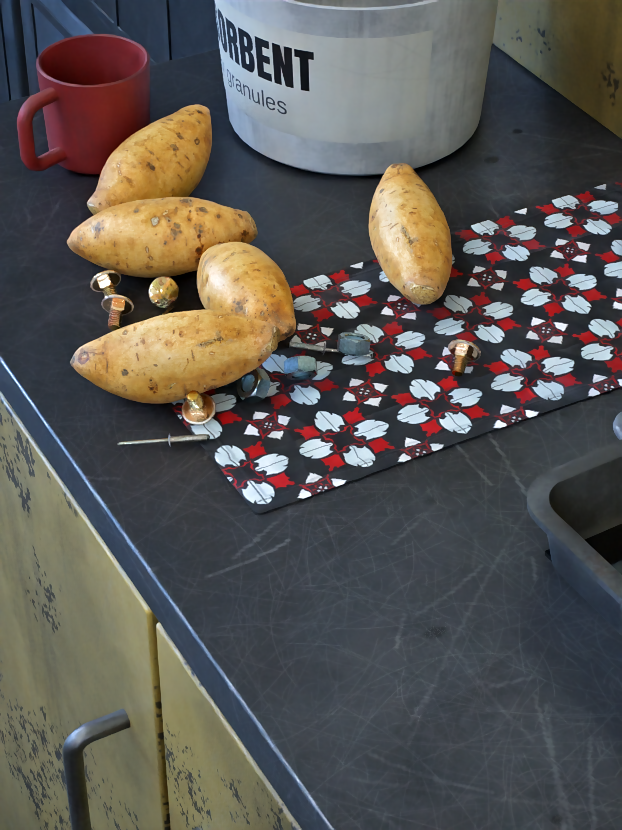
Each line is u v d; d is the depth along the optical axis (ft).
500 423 3.437
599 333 3.658
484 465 3.347
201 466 3.344
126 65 4.186
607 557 3.130
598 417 3.457
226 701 2.957
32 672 4.209
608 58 4.203
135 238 3.711
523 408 3.472
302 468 3.334
